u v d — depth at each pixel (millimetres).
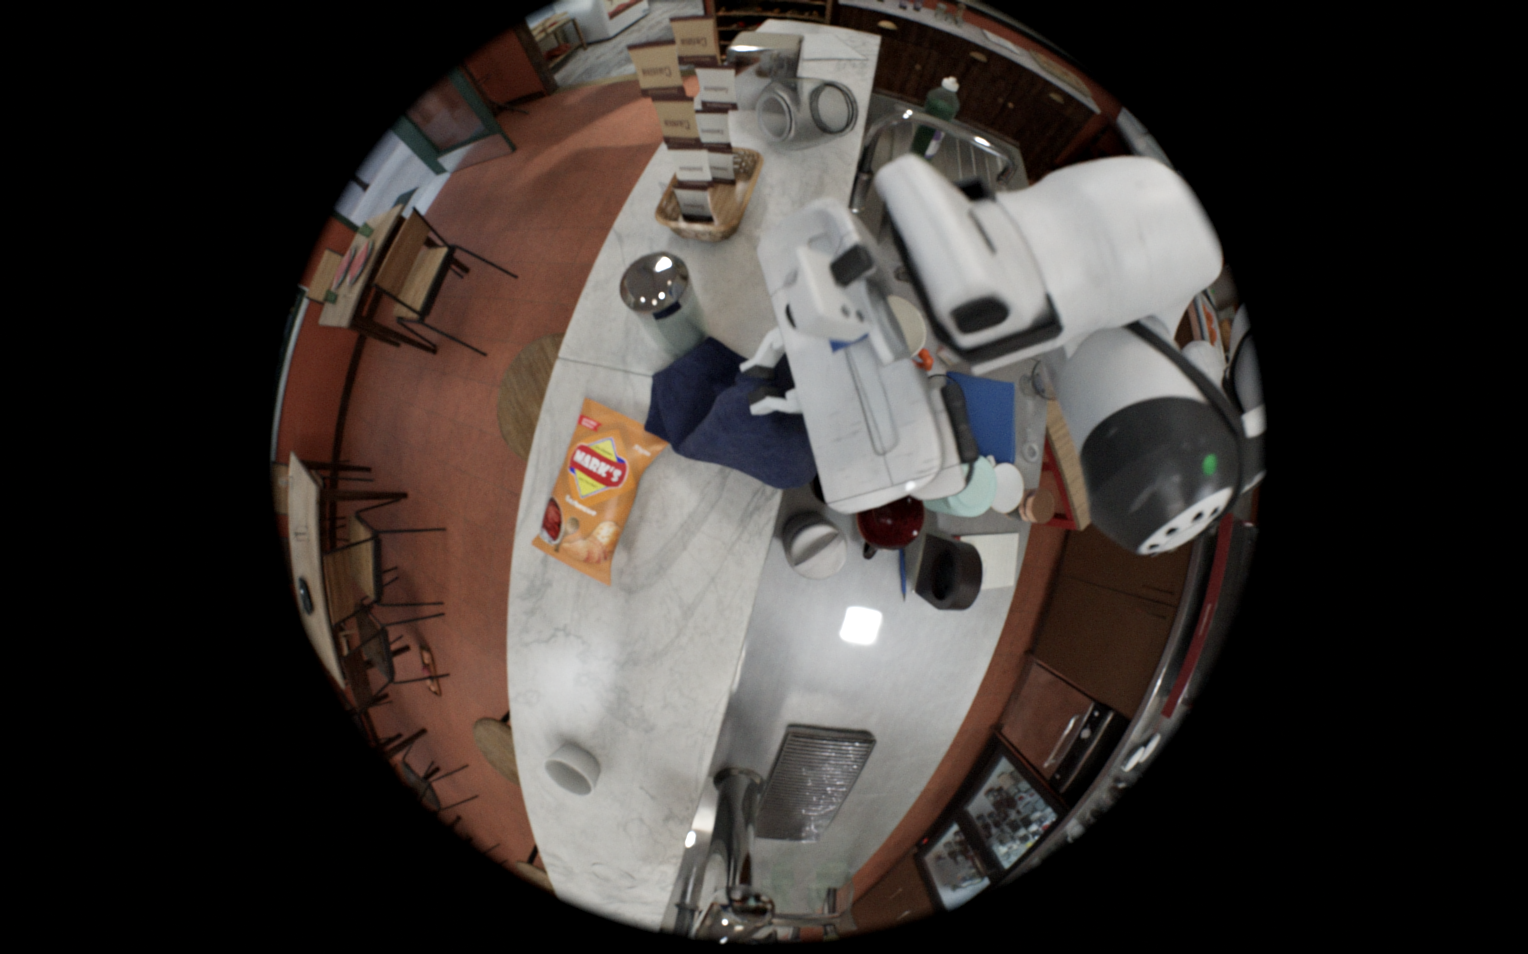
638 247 402
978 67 931
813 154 415
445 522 1455
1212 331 588
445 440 1492
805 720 541
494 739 651
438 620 1405
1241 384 96
